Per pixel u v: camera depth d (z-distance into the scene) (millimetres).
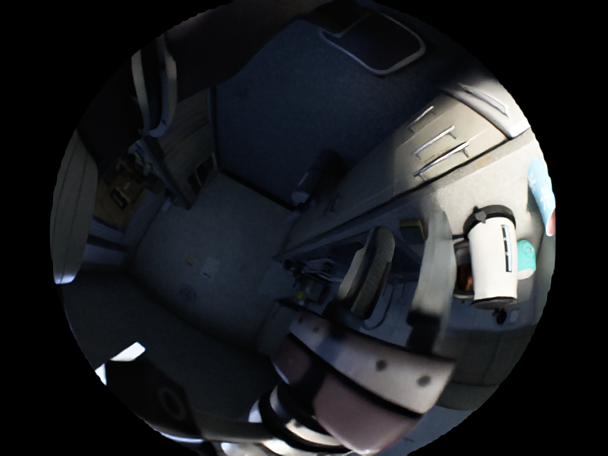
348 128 953
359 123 873
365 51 268
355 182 898
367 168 826
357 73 513
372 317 868
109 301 529
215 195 2025
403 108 601
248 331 1734
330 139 1120
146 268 1384
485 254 160
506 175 87
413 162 419
